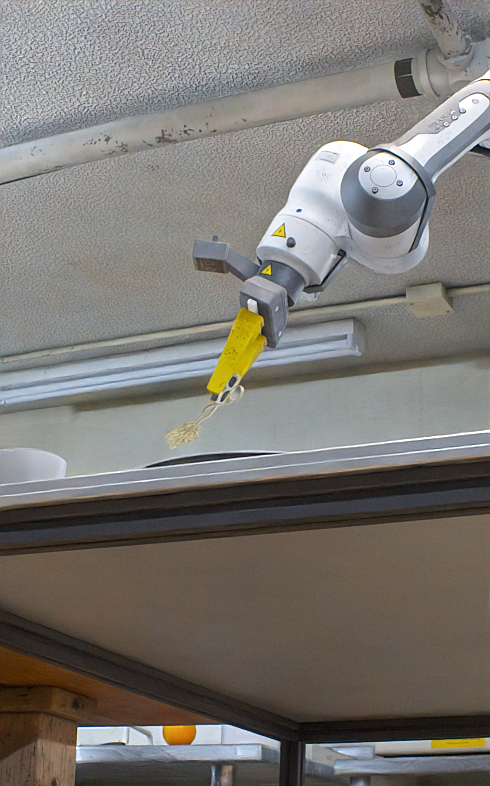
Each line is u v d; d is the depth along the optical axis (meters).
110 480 1.283
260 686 2.159
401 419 4.346
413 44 2.839
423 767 3.379
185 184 3.431
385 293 3.955
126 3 2.749
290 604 1.642
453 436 1.156
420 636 1.781
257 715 2.346
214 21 2.798
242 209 3.538
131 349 4.402
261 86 3.015
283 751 2.479
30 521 1.317
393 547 1.398
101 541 1.300
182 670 2.061
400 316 4.093
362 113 3.097
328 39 2.839
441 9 2.566
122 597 1.644
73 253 3.801
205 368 4.300
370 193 1.678
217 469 1.240
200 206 3.532
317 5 2.732
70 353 4.450
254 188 3.436
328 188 1.782
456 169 3.303
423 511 1.165
